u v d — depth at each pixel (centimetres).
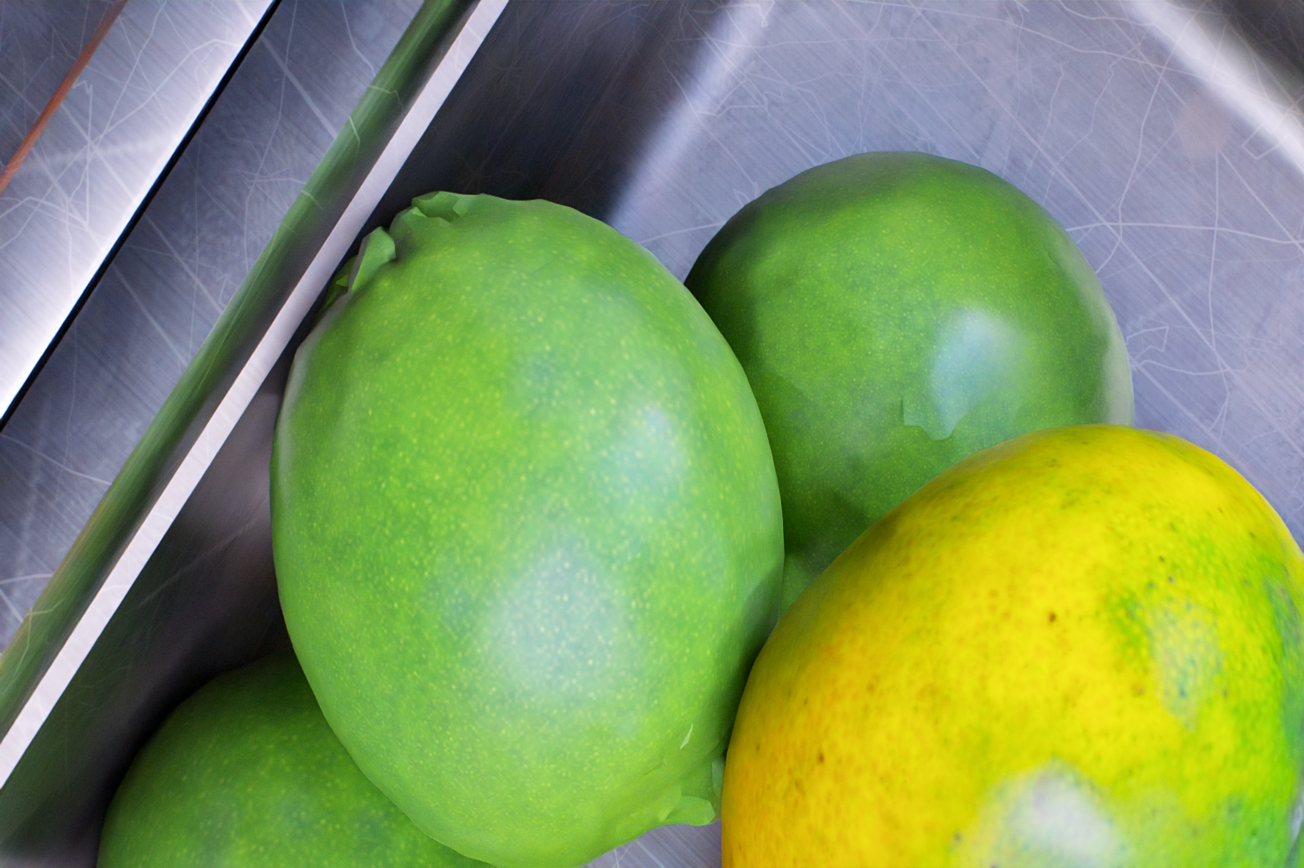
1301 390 55.5
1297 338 55.6
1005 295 49.5
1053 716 42.3
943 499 44.2
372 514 45.3
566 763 45.3
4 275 45.5
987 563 43.1
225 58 45.8
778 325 49.3
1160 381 55.6
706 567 45.5
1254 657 43.3
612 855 54.9
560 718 45.1
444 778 45.7
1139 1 56.1
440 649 45.0
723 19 56.0
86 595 46.6
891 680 43.0
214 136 45.7
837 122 56.0
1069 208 55.8
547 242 46.3
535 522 44.7
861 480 48.7
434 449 45.0
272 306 46.9
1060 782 42.3
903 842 42.7
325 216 46.7
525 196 54.1
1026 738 42.3
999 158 55.9
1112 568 42.9
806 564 49.3
